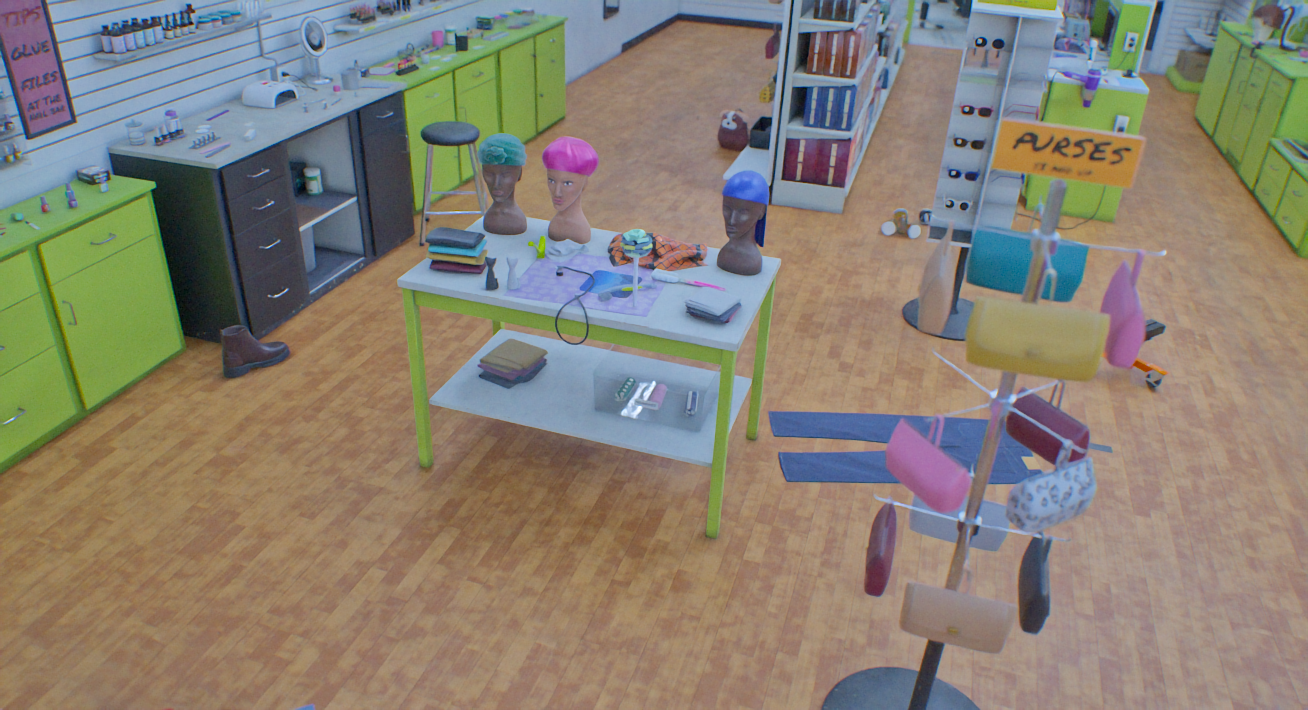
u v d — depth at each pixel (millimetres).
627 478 3531
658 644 2824
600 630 2865
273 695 2605
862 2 6209
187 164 3882
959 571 2226
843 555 3200
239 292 4168
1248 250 5801
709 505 3187
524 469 3559
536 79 7094
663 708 2620
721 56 10111
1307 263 5655
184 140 4087
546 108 7354
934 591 2061
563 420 3347
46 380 3517
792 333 4600
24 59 3521
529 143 7157
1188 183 6932
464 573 3061
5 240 3292
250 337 4067
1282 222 6038
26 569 2984
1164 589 3089
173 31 4096
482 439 3722
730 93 8721
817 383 4190
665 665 2755
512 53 6610
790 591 3039
